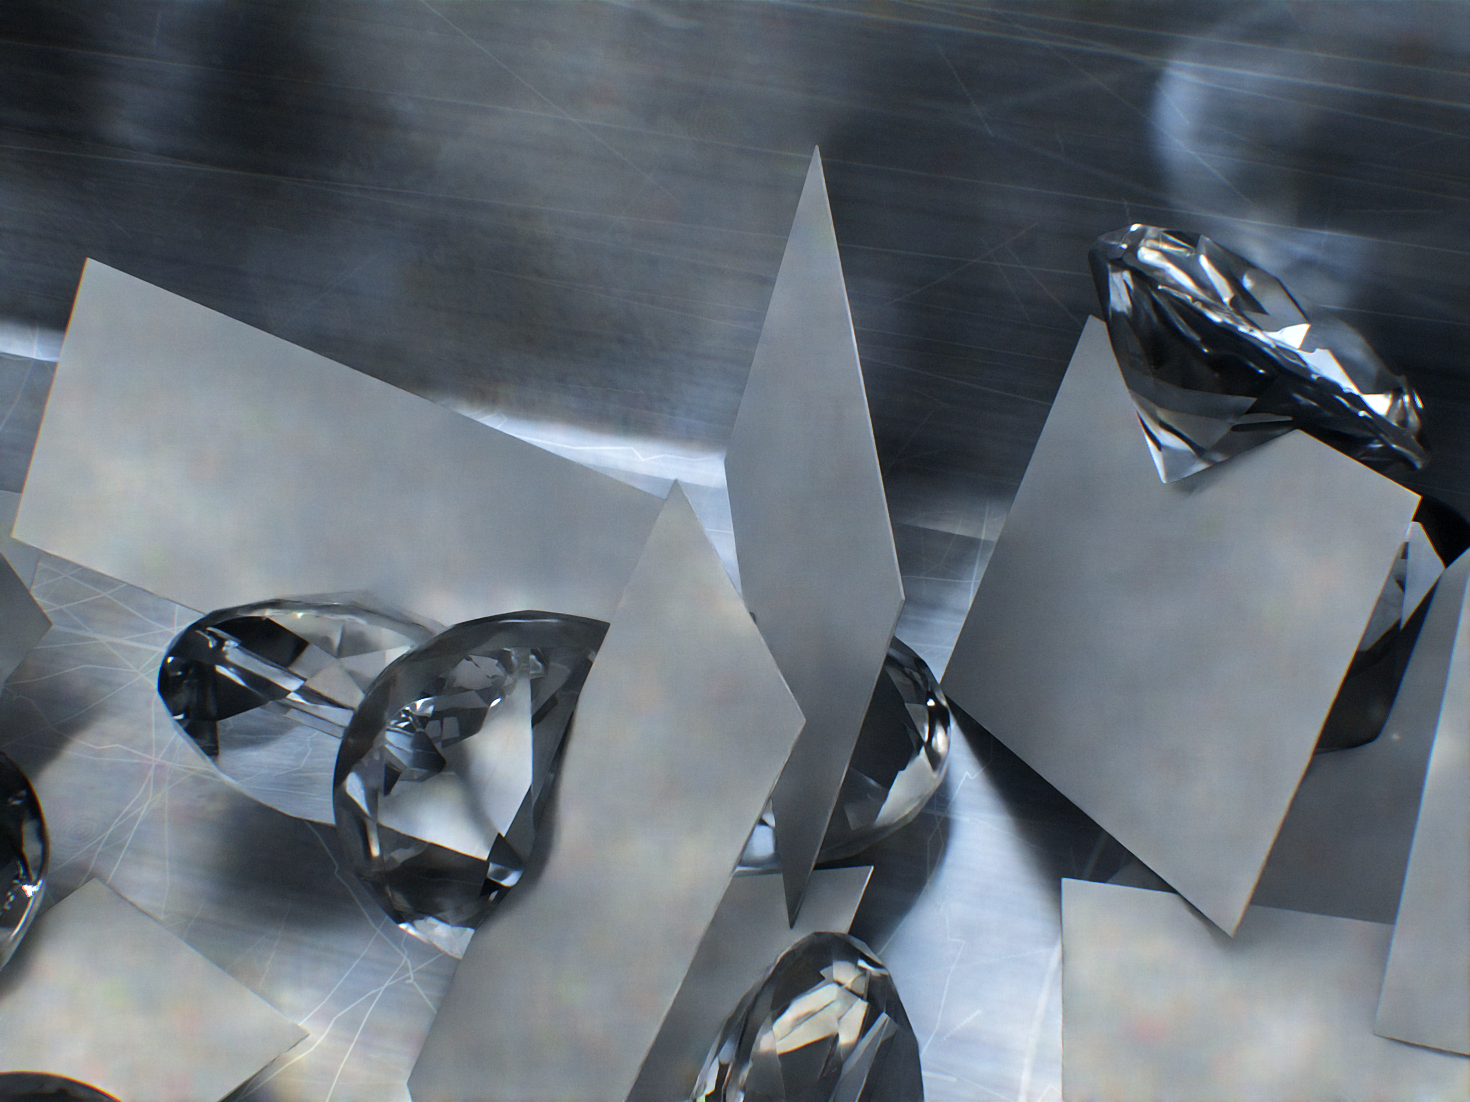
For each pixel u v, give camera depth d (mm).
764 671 402
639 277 521
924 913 481
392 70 510
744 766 401
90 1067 463
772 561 487
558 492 524
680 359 529
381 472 509
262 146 528
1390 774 459
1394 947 424
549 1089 428
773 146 496
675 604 428
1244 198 476
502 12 496
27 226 556
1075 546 483
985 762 497
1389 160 464
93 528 476
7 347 568
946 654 511
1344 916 456
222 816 502
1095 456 485
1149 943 432
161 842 500
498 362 542
